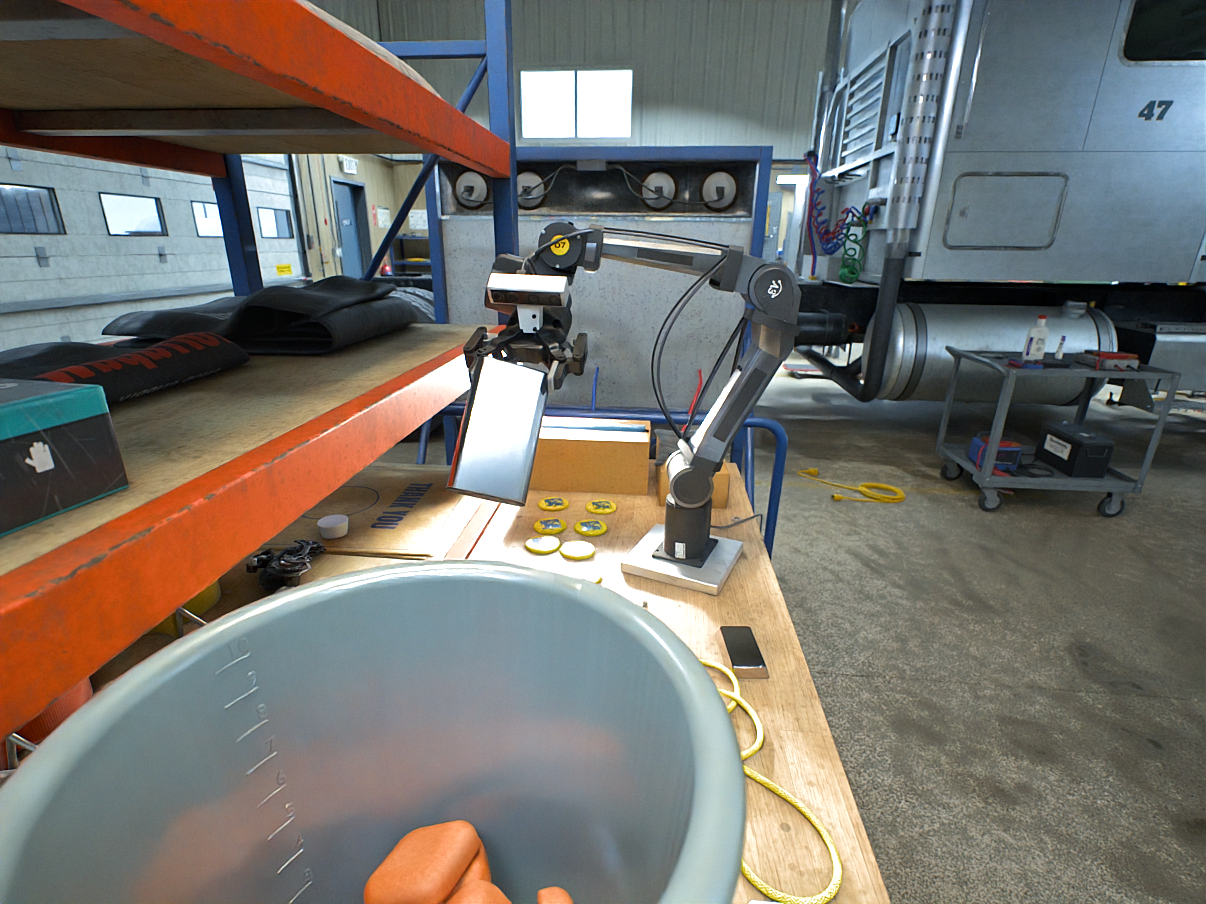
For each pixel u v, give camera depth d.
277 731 0.342
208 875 0.307
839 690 1.951
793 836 0.497
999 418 3.065
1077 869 1.396
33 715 0.290
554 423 1.232
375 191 9.197
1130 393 3.840
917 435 4.614
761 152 1.916
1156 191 3.387
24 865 0.205
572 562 0.920
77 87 0.678
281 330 0.951
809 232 4.542
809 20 8.573
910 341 3.790
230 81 0.645
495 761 0.406
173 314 0.937
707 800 0.219
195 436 0.524
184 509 0.381
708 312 2.138
